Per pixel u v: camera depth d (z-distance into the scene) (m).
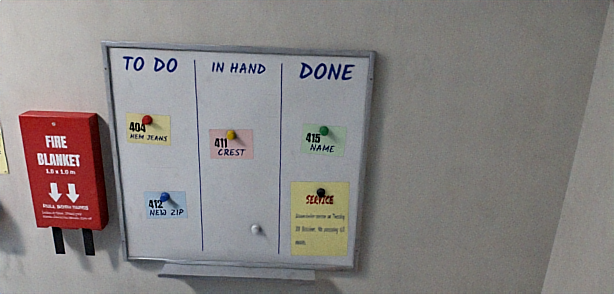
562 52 1.010
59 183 1.096
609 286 0.941
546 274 1.190
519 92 1.041
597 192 0.994
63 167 1.083
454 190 1.124
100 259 1.216
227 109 1.061
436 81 1.039
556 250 1.148
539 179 1.108
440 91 1.046
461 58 1.020
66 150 1.068
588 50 1.006
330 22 1.003
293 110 1.057
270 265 1.188
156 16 1.010
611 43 0.963
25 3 1.008
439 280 1.207
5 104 1.085
